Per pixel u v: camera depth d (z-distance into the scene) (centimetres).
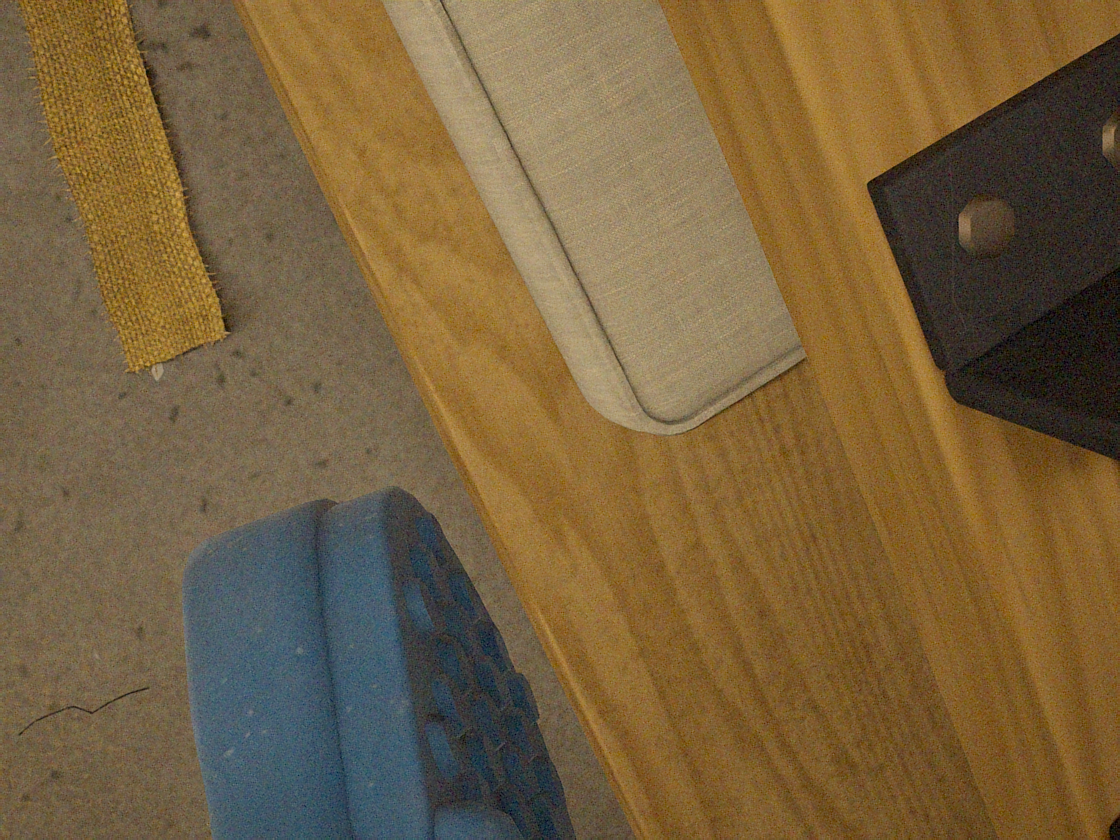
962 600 36.6
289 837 9.6
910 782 108.7
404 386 118.5
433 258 93.7
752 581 102.9
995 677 37.0
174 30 110.0
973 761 39.7
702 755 103.6
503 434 96.5
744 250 91.9
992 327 33.5
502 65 86.7
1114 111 33.6
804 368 101.8
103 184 109.5
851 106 32.5
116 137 109.3
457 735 10.5
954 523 35.4
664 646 101.7
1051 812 37.9
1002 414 32.7
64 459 111.9
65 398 111.3
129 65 109.0
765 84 33.1
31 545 112.0
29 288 109.6
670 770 103.1
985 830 111.3
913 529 36.8
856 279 33.9
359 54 90.8
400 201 92.7
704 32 33.9
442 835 9.4
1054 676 36.0
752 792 105.1
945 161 32.6
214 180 112.3
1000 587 35.4
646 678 101.6
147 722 116.3
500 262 95.0
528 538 97.9
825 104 32.4
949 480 34.8
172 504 114.6
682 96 89.3
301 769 9.9
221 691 10.4
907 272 32.9
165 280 111.7
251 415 115.4
